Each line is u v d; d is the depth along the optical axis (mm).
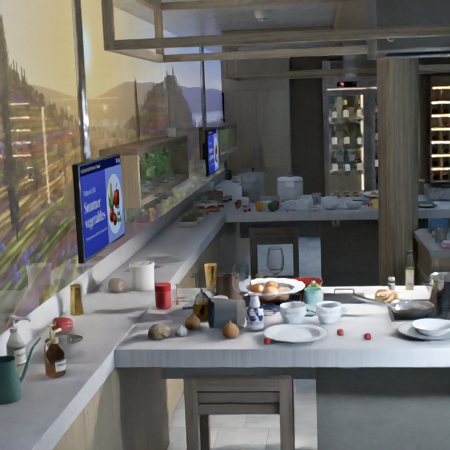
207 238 6298
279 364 3346
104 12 3208
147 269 4456
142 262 4531
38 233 3727
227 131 10519
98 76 4801
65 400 2836
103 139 4884
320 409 3647
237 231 8712
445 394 3574
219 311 3621
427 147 11274
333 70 7183
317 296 3963
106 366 3292
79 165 3478
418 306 3859
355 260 7698
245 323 3740
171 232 6508
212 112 9937
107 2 3200
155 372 4316
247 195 8221
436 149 11104
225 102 10943
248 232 8045
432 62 11147
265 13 5736
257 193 8204
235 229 8512
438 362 3272
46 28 3894
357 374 3604
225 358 3368
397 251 6268
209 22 6461
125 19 5509
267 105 10888
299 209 7490
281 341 3439
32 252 3645
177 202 7374
